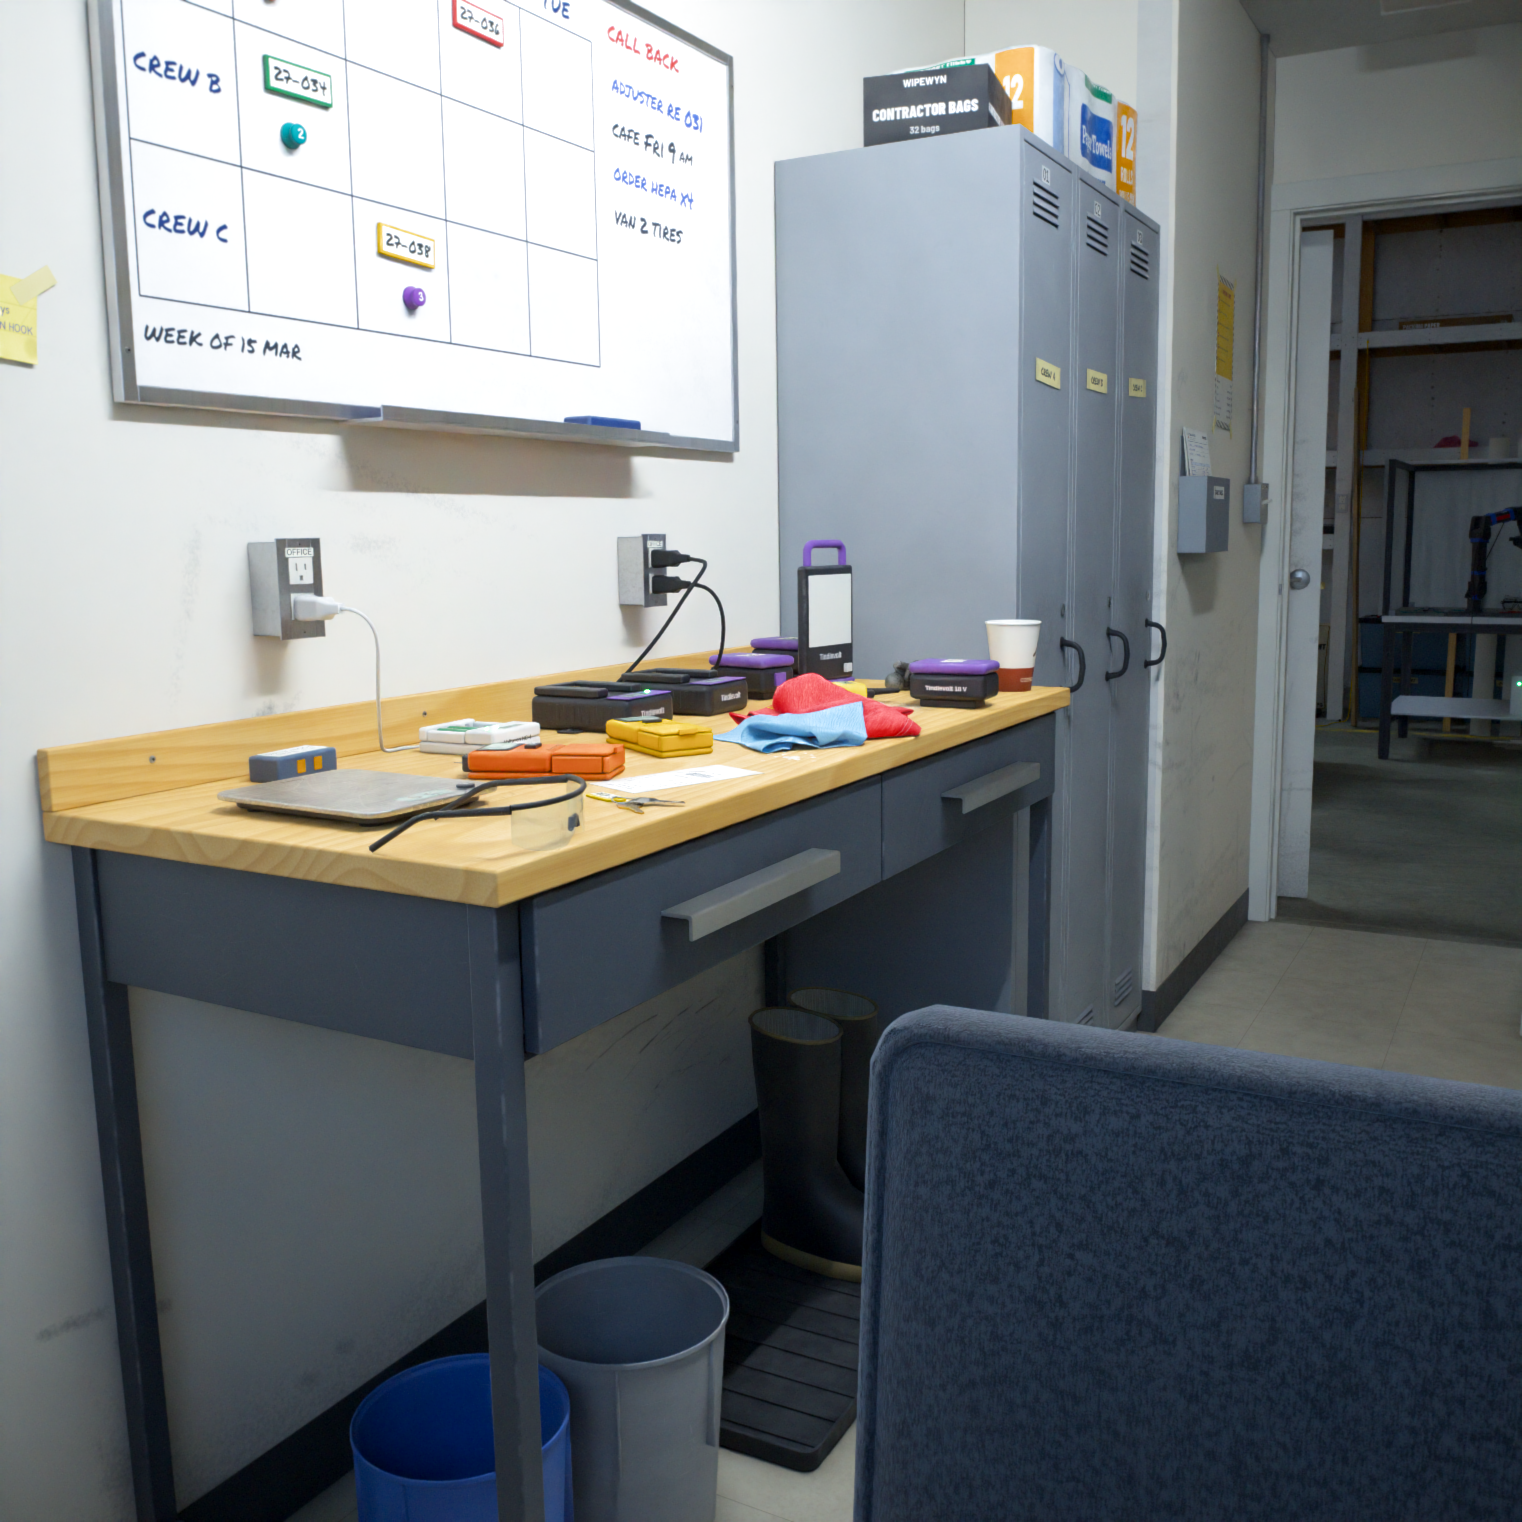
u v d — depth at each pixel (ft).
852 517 8.274
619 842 4.047
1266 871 13.836
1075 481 8.662
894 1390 1.734
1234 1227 1.516
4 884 4.388
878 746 5.596
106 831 4.323
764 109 8.093
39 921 4.499
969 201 7.681
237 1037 5.220
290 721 5.263
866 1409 1.768
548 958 3.824
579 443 6.793
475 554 6.199
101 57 4.427
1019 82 8.493
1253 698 13.574
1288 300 13.067
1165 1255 1.552
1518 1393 1.390
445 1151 6.261
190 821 4.272
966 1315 1.666
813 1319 6.928
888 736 5.869
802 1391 6.338
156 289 4.678
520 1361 3.895
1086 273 8.616
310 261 5.239
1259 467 13.177
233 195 4.920
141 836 4.244
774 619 8.557
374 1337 5.936
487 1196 3.842
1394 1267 1.439
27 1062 4.490
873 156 7.909
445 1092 6.239
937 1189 1.686
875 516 8.203
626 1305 5.811
